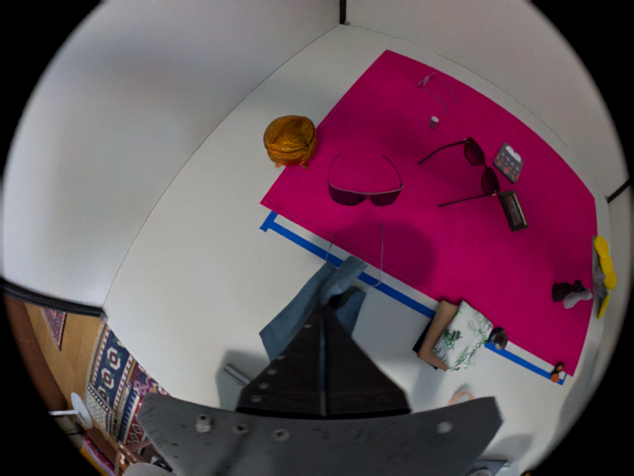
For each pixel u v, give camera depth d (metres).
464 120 0.554
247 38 0.458
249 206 0.498
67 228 0.288
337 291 0.191
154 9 0.203
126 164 0.379
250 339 0.420
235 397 0.385
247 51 0.491
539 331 0.378
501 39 0.426
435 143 0.529
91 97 0.221
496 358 0.377
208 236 0.483
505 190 0.486
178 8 0.245
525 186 0.489
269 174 0.518
